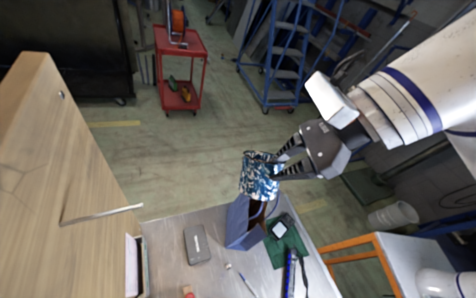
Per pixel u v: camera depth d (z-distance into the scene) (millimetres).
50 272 120
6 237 90
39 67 138
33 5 1535
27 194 108
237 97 2788
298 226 709
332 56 2495
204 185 1716
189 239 571
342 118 193
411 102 187
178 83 2402
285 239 664
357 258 1117
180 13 1583
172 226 603
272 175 325
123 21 1808
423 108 184
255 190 339
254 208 614
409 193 2110
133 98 2233
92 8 1658
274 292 554
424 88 180
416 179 2038
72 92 1838
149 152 1802
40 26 1664
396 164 2193
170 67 2875
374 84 212
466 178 1704
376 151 2377
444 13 1713
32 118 121
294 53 2437
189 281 522
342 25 2370
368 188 2134
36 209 114
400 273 670
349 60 221
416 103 185
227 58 3571
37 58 144
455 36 172
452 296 572
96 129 1825
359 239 830
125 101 2072
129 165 1665
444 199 1853
